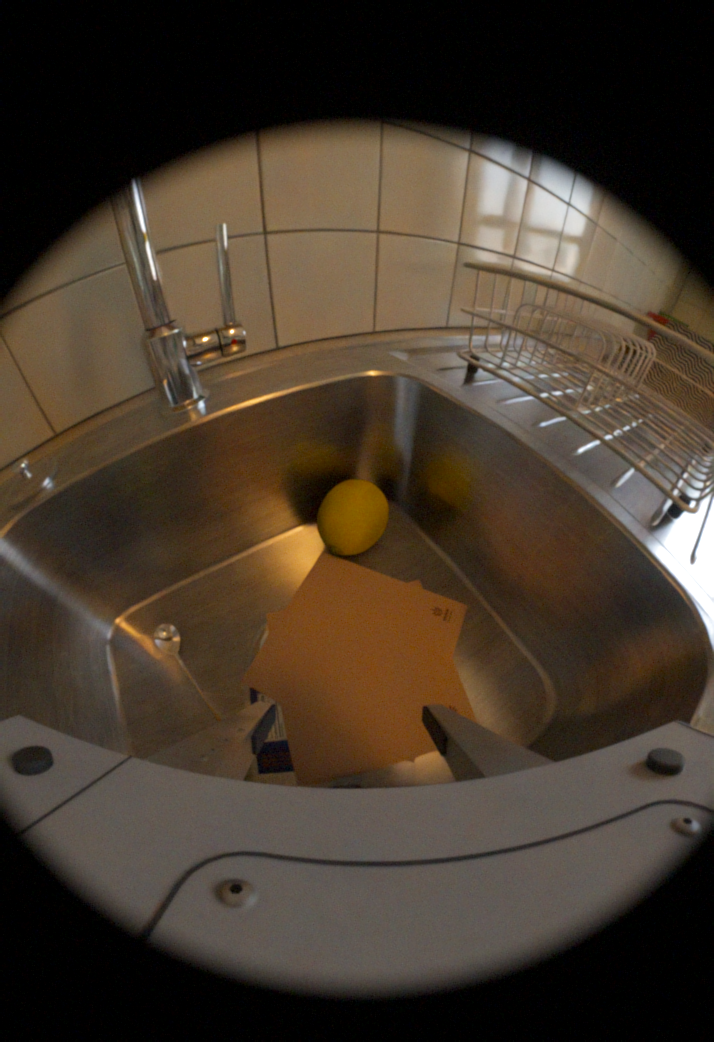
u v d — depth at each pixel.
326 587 0.316
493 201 0.261
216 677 0.270
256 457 0.284
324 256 0.266
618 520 0.167
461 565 0.340
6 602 0.151
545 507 0.216
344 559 0.355
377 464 0.369
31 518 0.177
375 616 0.299
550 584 0.238
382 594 0.313
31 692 0.141
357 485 0.323
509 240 0.327
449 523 0.330
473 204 0.260
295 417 0.277
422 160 0.192
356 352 0.320
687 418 0.294
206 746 0.075
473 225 0.290
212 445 0.249
